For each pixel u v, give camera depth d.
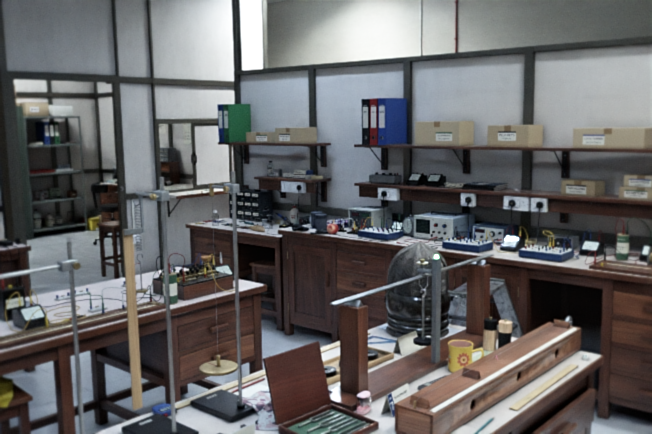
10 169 6.543
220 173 8.463
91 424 4.005
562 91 4.624
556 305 4.644
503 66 4.875
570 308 4.687
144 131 7.627
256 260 6.248
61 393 3.036
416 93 5.368
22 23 6.537
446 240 4.610
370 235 5.007
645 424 3.902
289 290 5.536
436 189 5.029
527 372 2.372
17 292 3.149
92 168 11.588
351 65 5.715
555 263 4.089
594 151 4.258
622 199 4.187
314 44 9.959
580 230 4.656
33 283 7.552
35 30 6.634
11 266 4.660
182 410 2.211
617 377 3.902
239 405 2.163
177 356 3.489
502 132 4.668
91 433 3.889
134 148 7.551
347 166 5.903
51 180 11.073
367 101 5.302
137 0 7.425
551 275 4.089
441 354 2.632
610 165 4.477
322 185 6.072
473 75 5.034
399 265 2.876
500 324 2.693
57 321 3.222
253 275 5.993
